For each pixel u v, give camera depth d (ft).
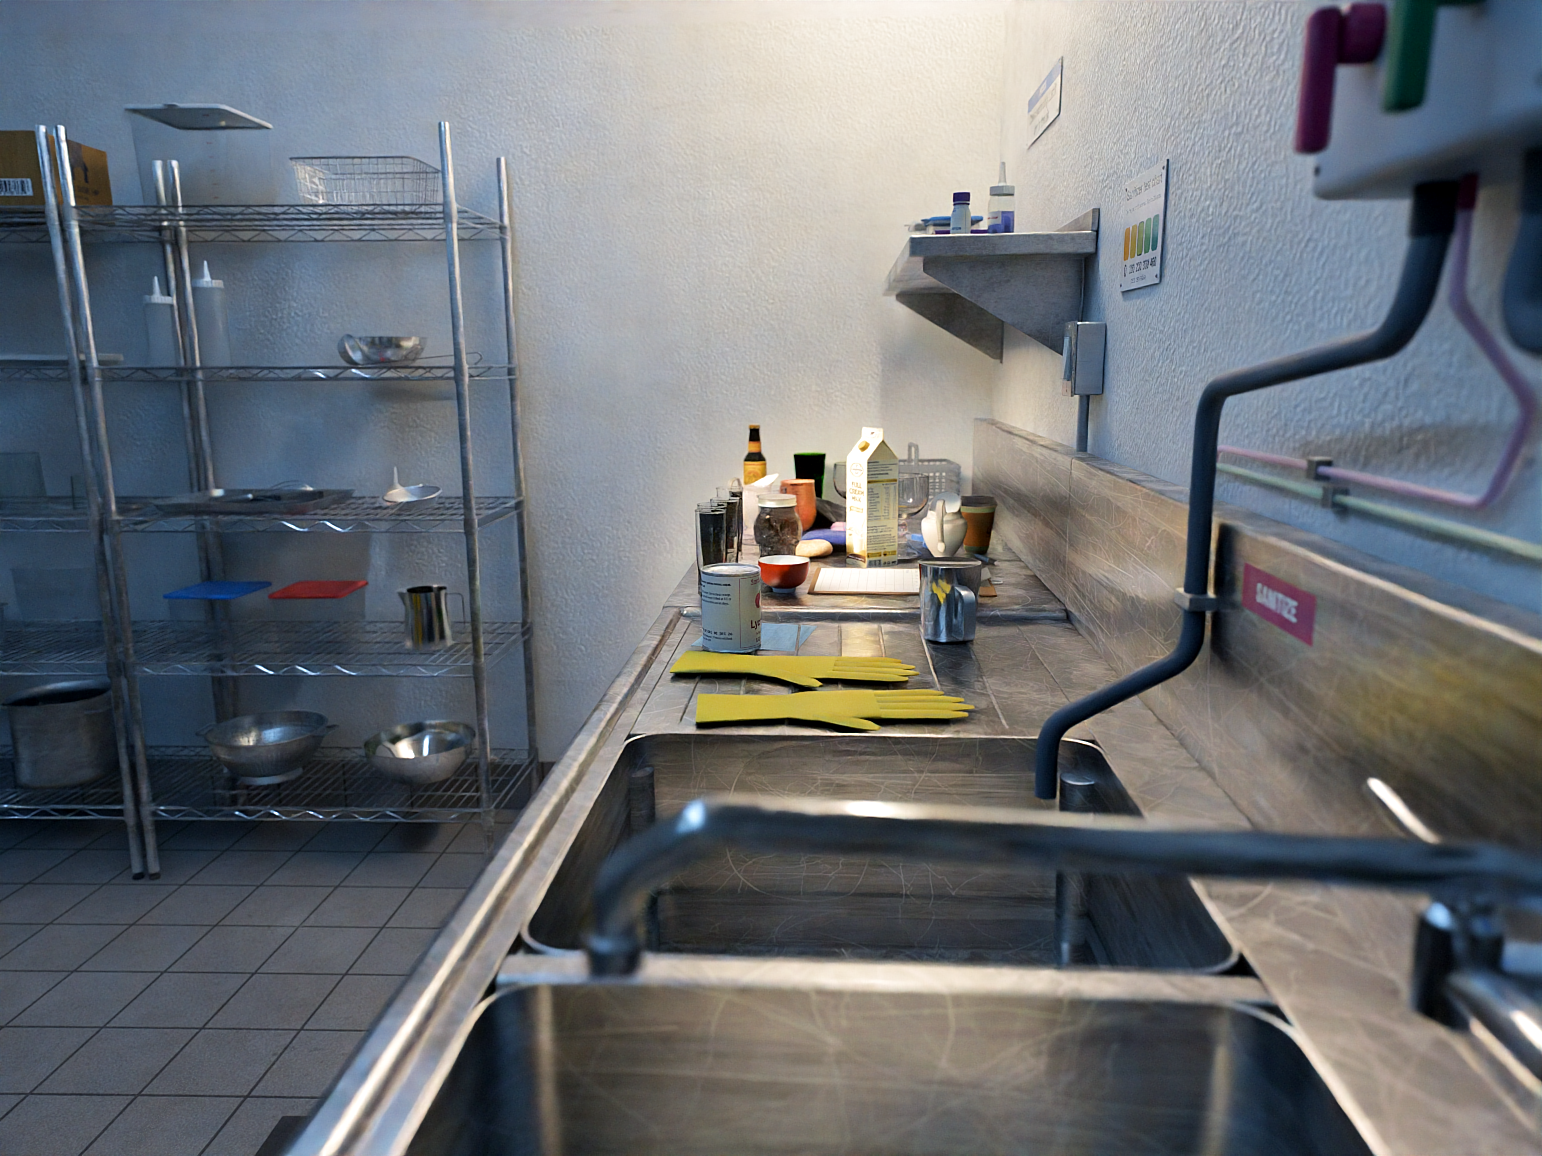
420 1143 2.004
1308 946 2.548
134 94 9.793
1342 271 3.047
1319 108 2.192
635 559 10.277
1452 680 2.192
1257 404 3.637
